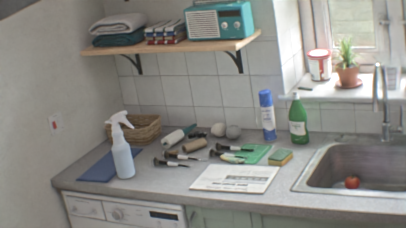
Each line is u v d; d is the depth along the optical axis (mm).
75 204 2483
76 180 2416
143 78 2821
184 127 2797
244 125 2658
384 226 1855
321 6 2603
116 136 2305
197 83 2690
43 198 2437
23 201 2331
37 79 2395
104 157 2595
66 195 2502
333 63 2681
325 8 2607
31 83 2364
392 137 2297
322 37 2659
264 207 2002
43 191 2438
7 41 2234
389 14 2450
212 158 2415
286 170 2201
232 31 2291
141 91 2856
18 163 2306
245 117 2640
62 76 2533
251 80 2556
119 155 2318
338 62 2667
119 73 2878
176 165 2384
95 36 2725
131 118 2827
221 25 2290
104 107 2802
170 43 2409
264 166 2248
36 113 2395
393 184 2271
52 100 2480
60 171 2533
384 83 2190
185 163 2412
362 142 2306
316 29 2658
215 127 2582
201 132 2601
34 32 2367
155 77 2787
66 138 2566
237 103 2632
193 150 2500
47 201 2459
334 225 1954
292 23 2572
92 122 2725
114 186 2311
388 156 2248
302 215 1942
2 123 2225
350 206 1870
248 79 2561
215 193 2124
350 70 2409
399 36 2465
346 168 2352
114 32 2516
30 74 2357
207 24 2329
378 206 1834
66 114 2563
